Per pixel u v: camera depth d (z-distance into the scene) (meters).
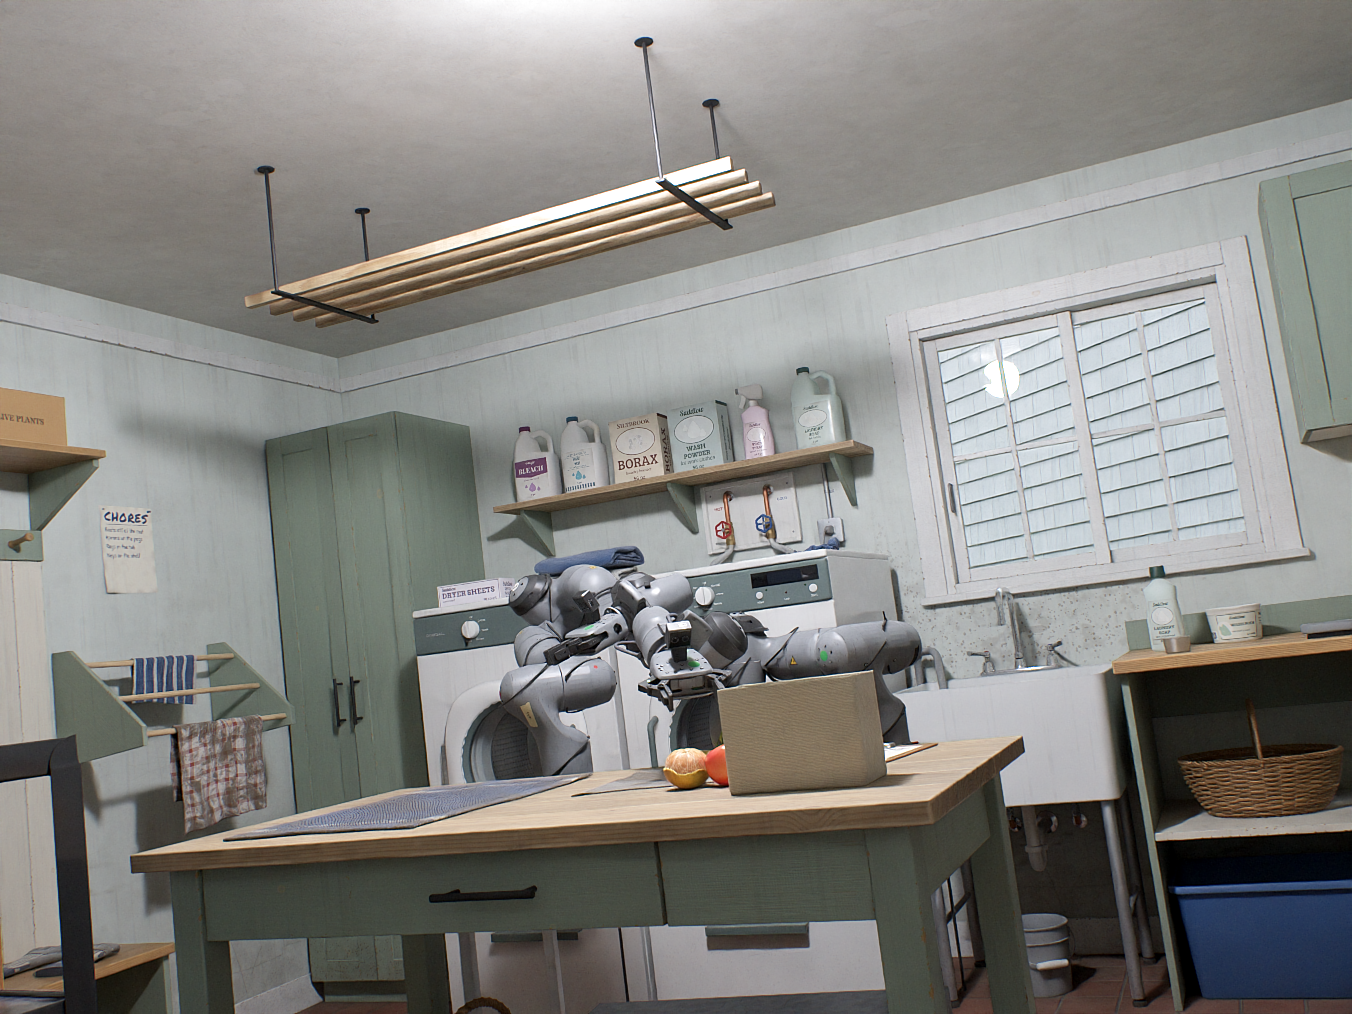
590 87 3.080
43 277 3.901
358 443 4.569
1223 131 3.910
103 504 4.036
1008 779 3.504
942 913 3.583
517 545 4.849
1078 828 3.965
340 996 4.511
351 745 4.494
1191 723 3.851
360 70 2.854
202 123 3.015
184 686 4.055
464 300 4.673
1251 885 3.289
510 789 2.308
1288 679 3.721
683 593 2.662
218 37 2.640
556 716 2.721
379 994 4.444
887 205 4.206
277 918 1.964
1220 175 3.892
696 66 3.039
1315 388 3.476
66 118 2.907
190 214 3.554
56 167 3.153
